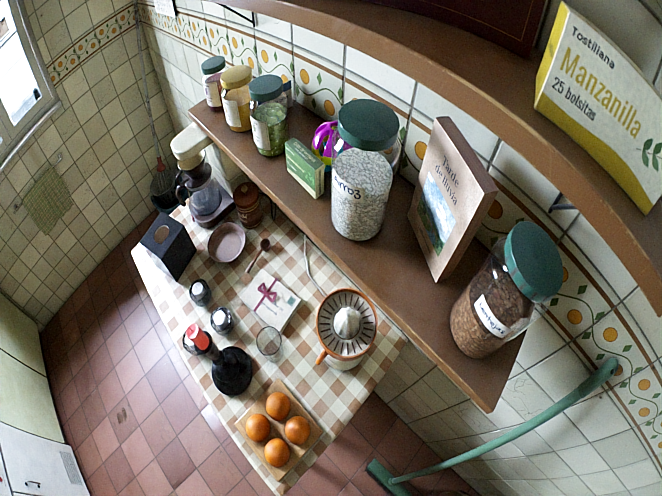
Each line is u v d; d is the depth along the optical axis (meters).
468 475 1.096
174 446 1.292
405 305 0.407
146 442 1.281
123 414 1.342
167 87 1.464
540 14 0.159
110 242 1.864
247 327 0.868
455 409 0.851
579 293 0.319
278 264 0.975
